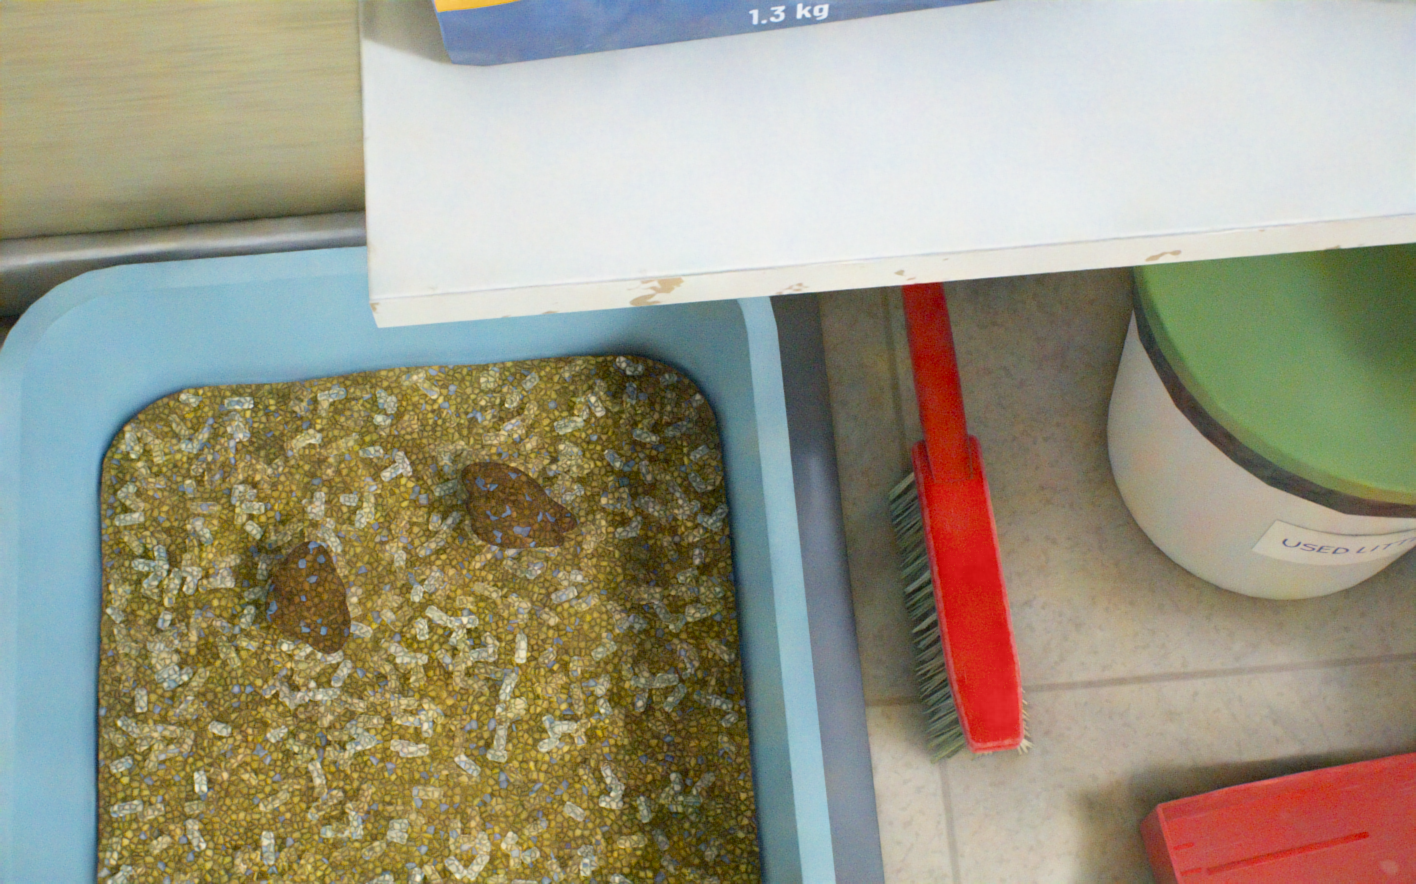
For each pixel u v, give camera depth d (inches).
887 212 23.63
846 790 45.08
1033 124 23.98
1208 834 44.78
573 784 44.36
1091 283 49.07
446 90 24.18
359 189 46.03
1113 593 46.64
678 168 23.83
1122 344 48.57
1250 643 46.25
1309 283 37.21
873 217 23.62
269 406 47.22
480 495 45.19
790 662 41.41
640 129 24.00
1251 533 42.41
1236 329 37.19
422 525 46.42
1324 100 24.05
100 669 45.17
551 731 44.53
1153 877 44.62
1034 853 44.80
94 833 44.16
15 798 40.64
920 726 45.71
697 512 46.23
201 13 39.24
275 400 47.29
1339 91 24.08
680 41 24.30
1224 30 24.35
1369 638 46.27
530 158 23.89
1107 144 23.89
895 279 23.95
